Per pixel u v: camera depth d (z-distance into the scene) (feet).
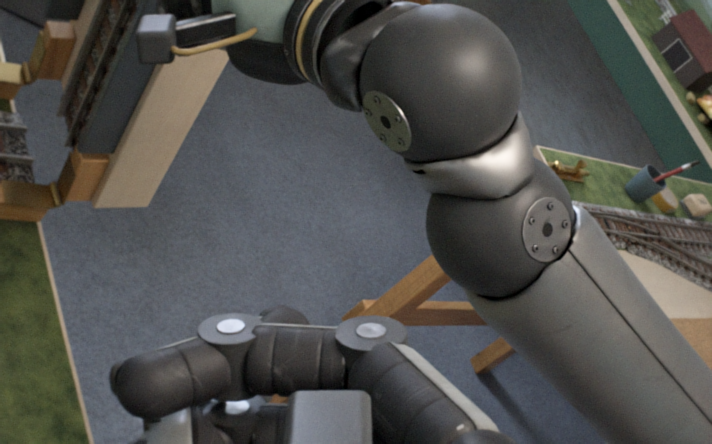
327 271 7.936
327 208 8.432
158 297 6.593
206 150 7.825
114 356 6.067
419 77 1.421
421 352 8.117
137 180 2.698
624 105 9.375
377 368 0.722
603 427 1.735
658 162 9.072
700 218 6.106
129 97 2.424
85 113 2.707
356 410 0.539
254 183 7.981
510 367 8.828
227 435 0.780
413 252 8.892
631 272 1.677
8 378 2.374
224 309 6.935
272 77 1.781
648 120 7.438
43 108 6.900
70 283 6.170
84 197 2.709
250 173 8.022
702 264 5.684
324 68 1.552
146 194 2.773
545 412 8.772
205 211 7.401
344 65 1.540
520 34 10.311
